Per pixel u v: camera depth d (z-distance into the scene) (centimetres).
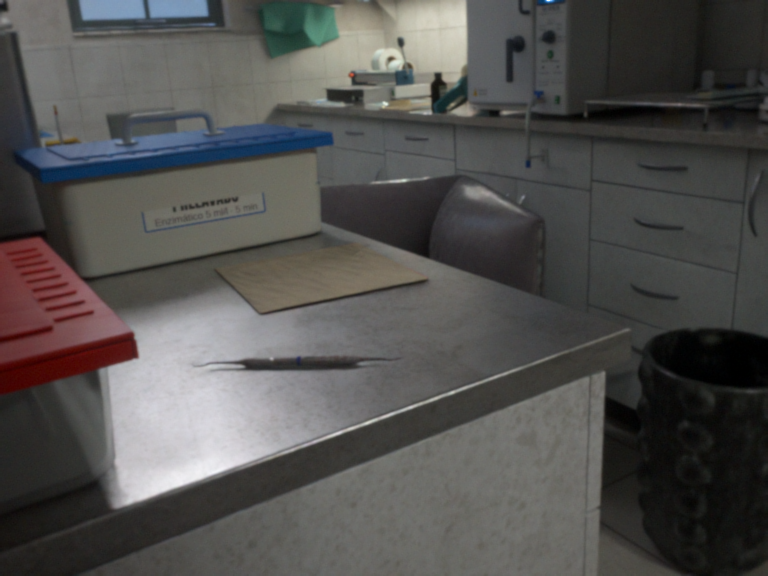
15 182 96.7
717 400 139.9
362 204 220.7
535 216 172.9
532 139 220.8
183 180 82.8
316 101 337.4
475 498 53.4
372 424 46.5
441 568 53.2
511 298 66.8
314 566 46.7
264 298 70.2
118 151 81.3
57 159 79.5
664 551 161.9
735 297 175.2
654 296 191.1
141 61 321.9
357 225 217.8
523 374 53.0
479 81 233.9
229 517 42.5
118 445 45.1
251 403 49.6
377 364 54.5
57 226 81.0
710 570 155.3
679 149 178.8
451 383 50.7
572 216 213.7
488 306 65.1
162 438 45.7
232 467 42.0
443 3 337.7
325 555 47.0
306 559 46.2
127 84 321.0
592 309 215.0
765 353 160.7
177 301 71.6
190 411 49.0
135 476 41.6
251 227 89.0
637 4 211.2
